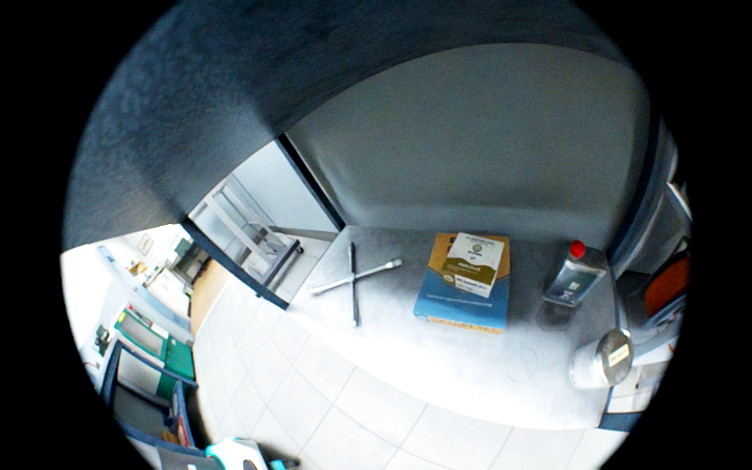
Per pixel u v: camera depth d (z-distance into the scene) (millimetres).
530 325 286
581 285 196
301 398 535
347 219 886
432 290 419
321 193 738
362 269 634
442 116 325
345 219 896
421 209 599
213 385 680
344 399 495
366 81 322
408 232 664
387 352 402
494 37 96
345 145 524
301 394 549
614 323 130
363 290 569
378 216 748
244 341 886
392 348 404
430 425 343
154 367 381
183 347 936
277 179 903
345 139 504
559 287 245
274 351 757
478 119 287
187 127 55
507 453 163
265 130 271
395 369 363
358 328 481
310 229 1240
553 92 138
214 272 2198
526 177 318
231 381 679
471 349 324
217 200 1404
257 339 859
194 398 603
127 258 1045
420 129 378
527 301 325
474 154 359
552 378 178
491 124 279
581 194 236
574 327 212
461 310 354
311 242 1318
